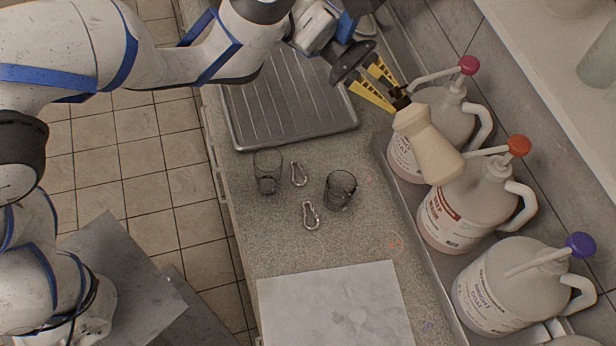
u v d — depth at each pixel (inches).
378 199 46.52
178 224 80.86
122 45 20.65
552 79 24.29
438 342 39.89
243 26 25.84
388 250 43.82
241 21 25.65
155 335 40.58
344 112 51.35
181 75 26.65
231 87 51.91
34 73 18.59
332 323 39.92
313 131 49.74
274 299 40.58
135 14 21.76
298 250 43.11
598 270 33.95
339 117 50.98
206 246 79.24
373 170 48.22
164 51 26.65
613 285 32.92
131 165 86.02
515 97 38.52
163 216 81.39
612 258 32.50
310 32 26.39
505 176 34.00
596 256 33.85
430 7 47.99
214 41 27.99
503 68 39.18
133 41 21.02
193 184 85.05
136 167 85.90
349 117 51.09
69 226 79.09
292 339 39.00
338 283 41.75
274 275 41.72
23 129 19.12
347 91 53.38
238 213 44.52
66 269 32.94
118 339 40.18
